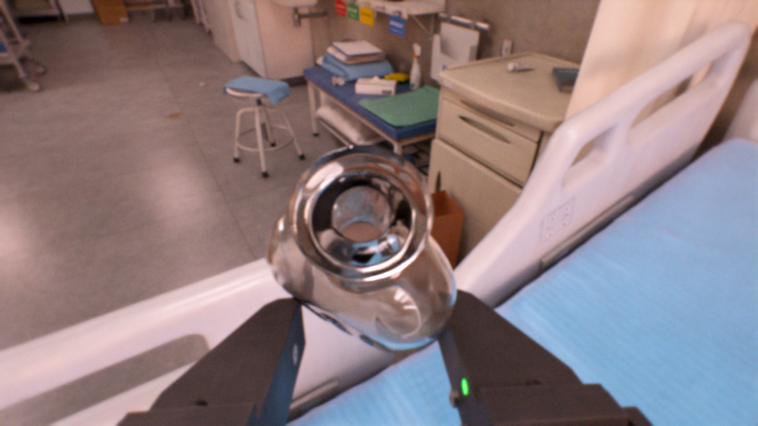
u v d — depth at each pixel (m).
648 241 0.719
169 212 1.959
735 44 0.737
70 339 0.361
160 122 2.856
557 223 0.731
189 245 1.758
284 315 0.160
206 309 0.406
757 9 0.913
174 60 4.178
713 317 0.600
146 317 0.384
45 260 1.670
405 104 1.940
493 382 0.118
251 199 2.060
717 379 0.541
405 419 0.529
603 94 0.912
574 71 1.271
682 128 0.812
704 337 0.583
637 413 0.104
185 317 0.397
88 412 0.432
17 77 3.660
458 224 1.359
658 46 0.797
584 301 0.665
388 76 2.242
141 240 1.783
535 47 1.543
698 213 0.739
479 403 0.108
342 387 0.633
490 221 1.299
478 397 0.112
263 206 2.010
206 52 4.458
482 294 0.725
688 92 0.811
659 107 0.906
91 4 5.590
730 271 0.646
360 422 0.525
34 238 1.786
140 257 1.691
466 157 1.331
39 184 2.158
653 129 0.757
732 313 0.598
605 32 0.835
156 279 1.587
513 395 0.104
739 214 0.718
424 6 1.873
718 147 0.856
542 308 0.669
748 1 0.874
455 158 1.353
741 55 0.777
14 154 2.436
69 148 2.509
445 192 1.432
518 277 0.769
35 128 2.749
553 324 0.645
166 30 5.376
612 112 0.635
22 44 3.570
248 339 0.145
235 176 2.248
